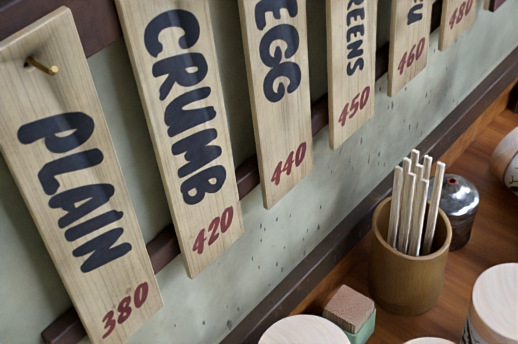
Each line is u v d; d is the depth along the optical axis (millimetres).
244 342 823
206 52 522
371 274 933
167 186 557
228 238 659
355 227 924
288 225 817
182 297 709
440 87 982
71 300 577
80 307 539
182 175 564
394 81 780
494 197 1070
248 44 556
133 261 564
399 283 890
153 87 495
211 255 649
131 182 567
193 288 718
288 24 584
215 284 749
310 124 682
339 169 853
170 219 632
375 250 886
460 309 942
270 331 779
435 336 917
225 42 578
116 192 514
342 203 906
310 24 661
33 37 403
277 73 603
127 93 518
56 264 502
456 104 1062
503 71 1113
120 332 593
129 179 564
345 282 983
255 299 839
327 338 768
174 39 491
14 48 397
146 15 461
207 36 515
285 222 807
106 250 533
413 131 979
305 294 898
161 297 617
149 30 469
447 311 941
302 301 906
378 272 906
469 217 961
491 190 1079
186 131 544
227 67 595
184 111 532
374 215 882
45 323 566
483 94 1080
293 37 598
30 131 431
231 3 561
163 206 615
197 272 644
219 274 745
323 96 734
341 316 870
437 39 899
